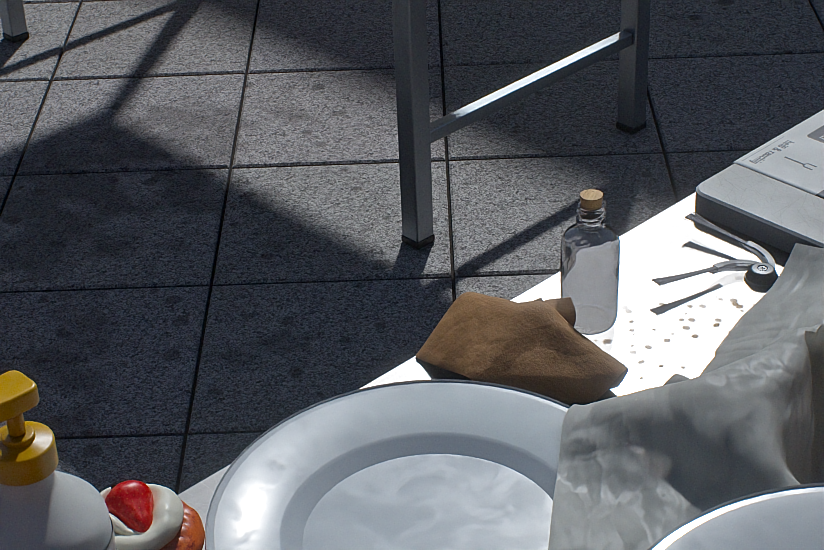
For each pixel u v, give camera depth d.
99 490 2.401
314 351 2.667
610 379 1.095
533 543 0.944
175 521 0.936
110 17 3.775
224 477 0.978
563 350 1.103
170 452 2.467
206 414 2.540
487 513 0.966
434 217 2.999
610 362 1.100
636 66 3.155
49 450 0.816
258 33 3.676
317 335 2.704
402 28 2.703
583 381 1.095
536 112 3.319
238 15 3.759
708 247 1.271
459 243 2.921
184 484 2.404
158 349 2.687
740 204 1.282
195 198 3.084
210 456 2.455
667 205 3.003
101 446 2.485
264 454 0.996
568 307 1.149
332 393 2.573
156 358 2.666
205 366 2.644
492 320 1.131
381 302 2.777
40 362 2.668
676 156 3.152
